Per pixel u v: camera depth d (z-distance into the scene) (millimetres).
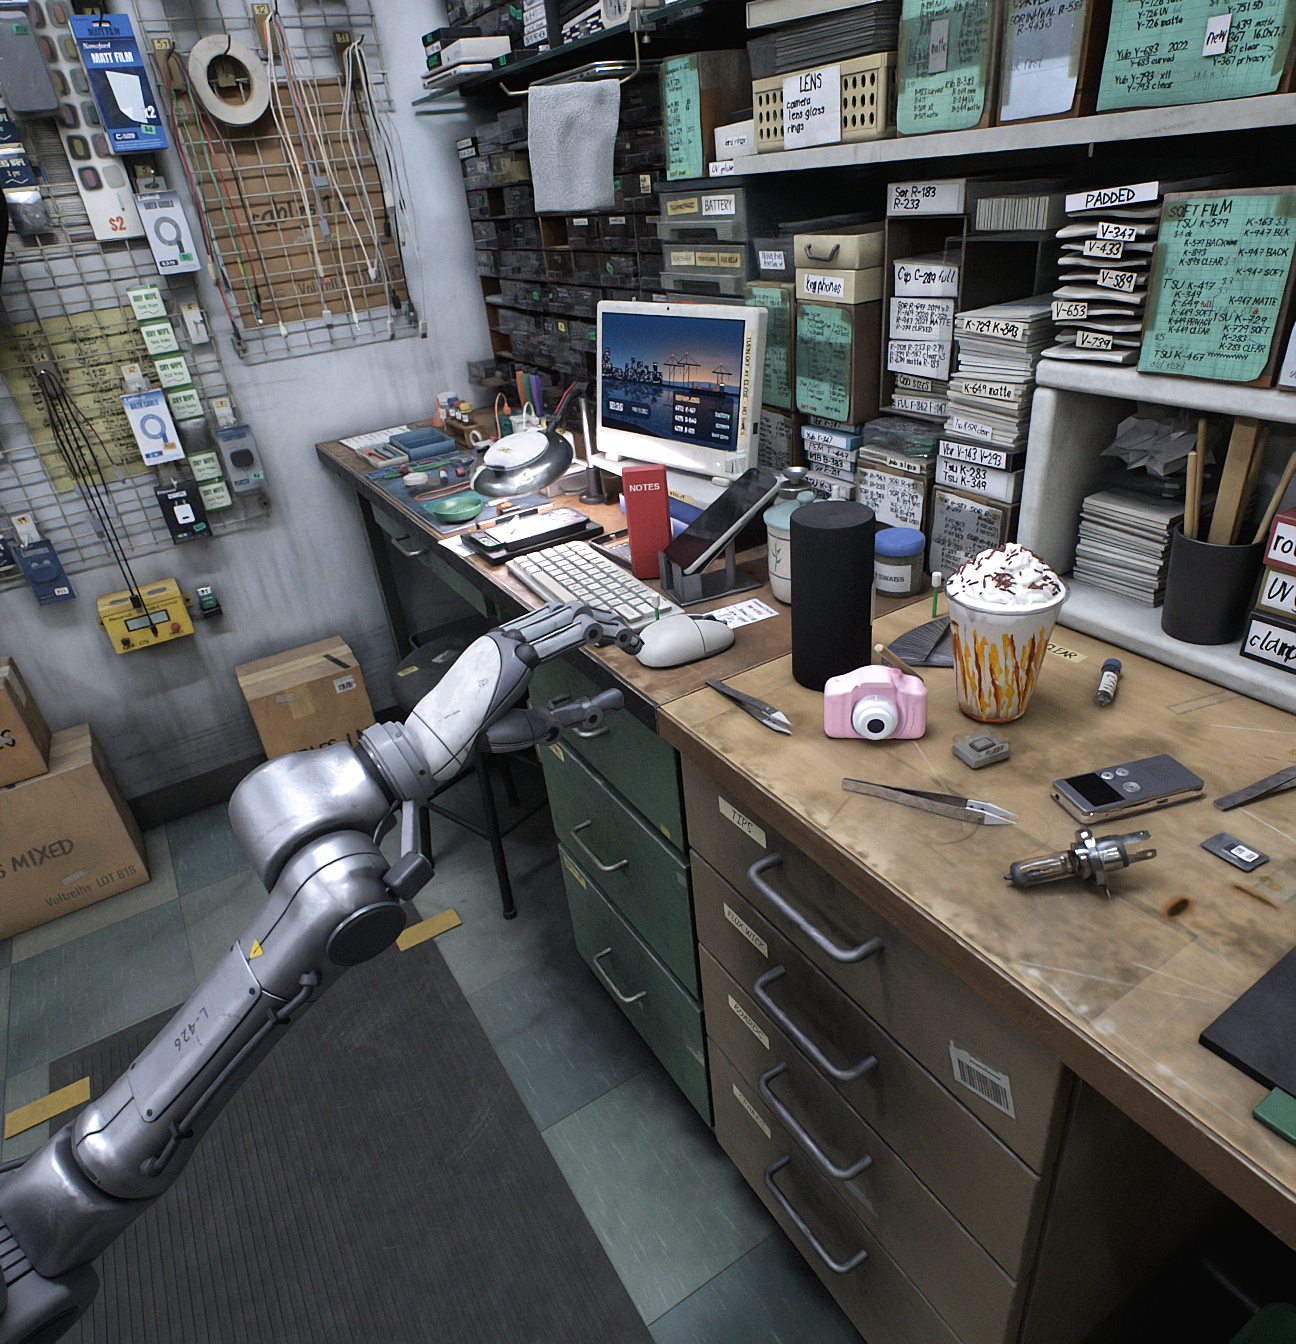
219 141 1625
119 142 1494
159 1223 1243
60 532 1747
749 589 1045
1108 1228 723
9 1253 537
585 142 1144
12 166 1490
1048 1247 657
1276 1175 421
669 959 1114
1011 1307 684
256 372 1817
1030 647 706
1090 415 860
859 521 760
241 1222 1233
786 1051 884
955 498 956
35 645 1800
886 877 616
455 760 608
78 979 1669
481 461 1218
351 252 1822
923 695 730
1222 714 742
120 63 1457
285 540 1974
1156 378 735
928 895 597
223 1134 1354
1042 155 1019
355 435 1944
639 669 907
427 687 1551
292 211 1741
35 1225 533
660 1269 1130
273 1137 1340
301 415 1893
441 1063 1426
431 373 1999
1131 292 738
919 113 847
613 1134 1295
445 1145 1303
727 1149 1145
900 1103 724
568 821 1293
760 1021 914
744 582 1058
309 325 1835
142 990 1629
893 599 989
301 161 1717
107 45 1441
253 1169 1300
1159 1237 828
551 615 643
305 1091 1406
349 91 1640
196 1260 1193
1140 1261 826
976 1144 649
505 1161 1271
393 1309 1116
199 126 1554
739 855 827
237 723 2076
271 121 1668
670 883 1023
